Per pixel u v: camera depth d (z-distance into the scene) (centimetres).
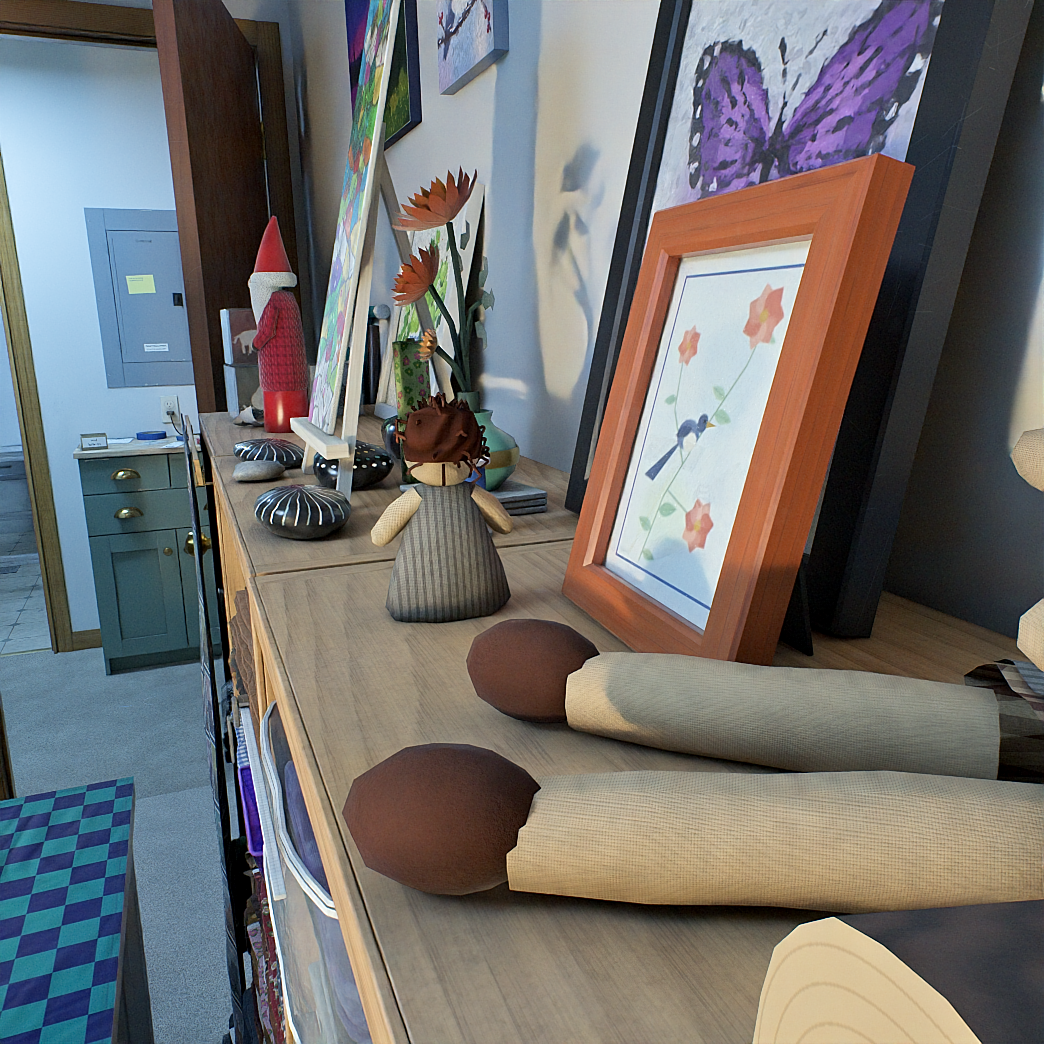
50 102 348.1
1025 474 33.7
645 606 39.9
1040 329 42.4
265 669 54.6
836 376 32.0
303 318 250.6
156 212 367.6
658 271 44.4
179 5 161.3
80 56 348.6
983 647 41.3
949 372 47.4
